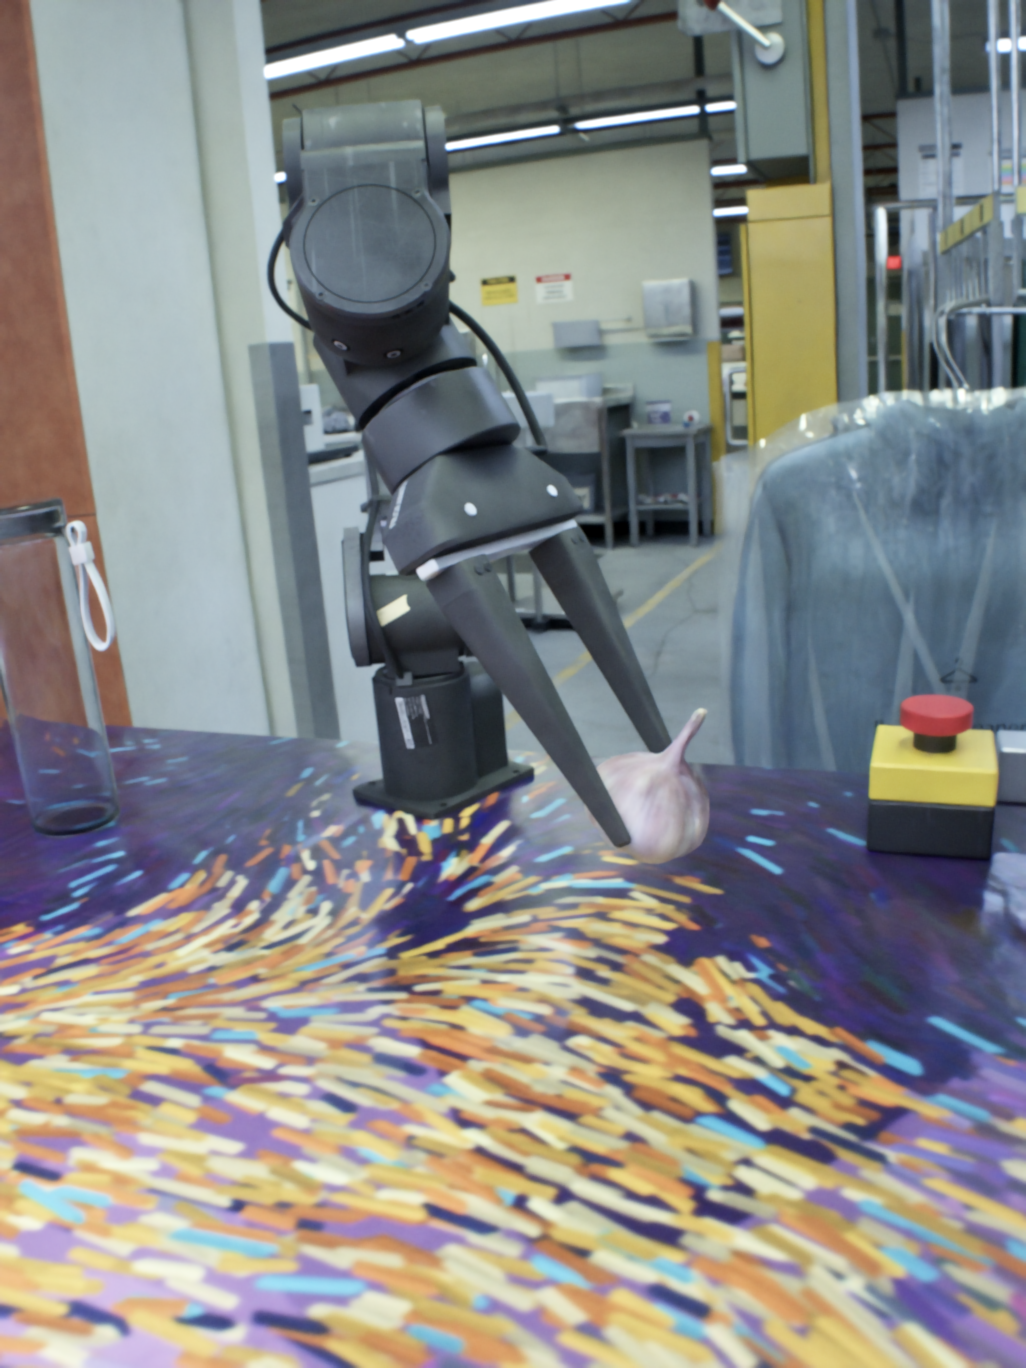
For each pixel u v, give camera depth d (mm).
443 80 7081
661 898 568
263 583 2464
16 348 1932
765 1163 369
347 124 439
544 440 528
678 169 6077
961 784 565
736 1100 404
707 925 536
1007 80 7510
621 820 439
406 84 7105
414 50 6326
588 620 491
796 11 1462
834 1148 372
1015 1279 304
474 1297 322
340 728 2740
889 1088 401
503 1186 370
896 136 9639
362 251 382
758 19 1483
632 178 6198
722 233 14745
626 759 459
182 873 642
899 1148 368
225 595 2381
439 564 420
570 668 4008
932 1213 336
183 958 543
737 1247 332
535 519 467
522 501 464
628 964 508
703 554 6077
